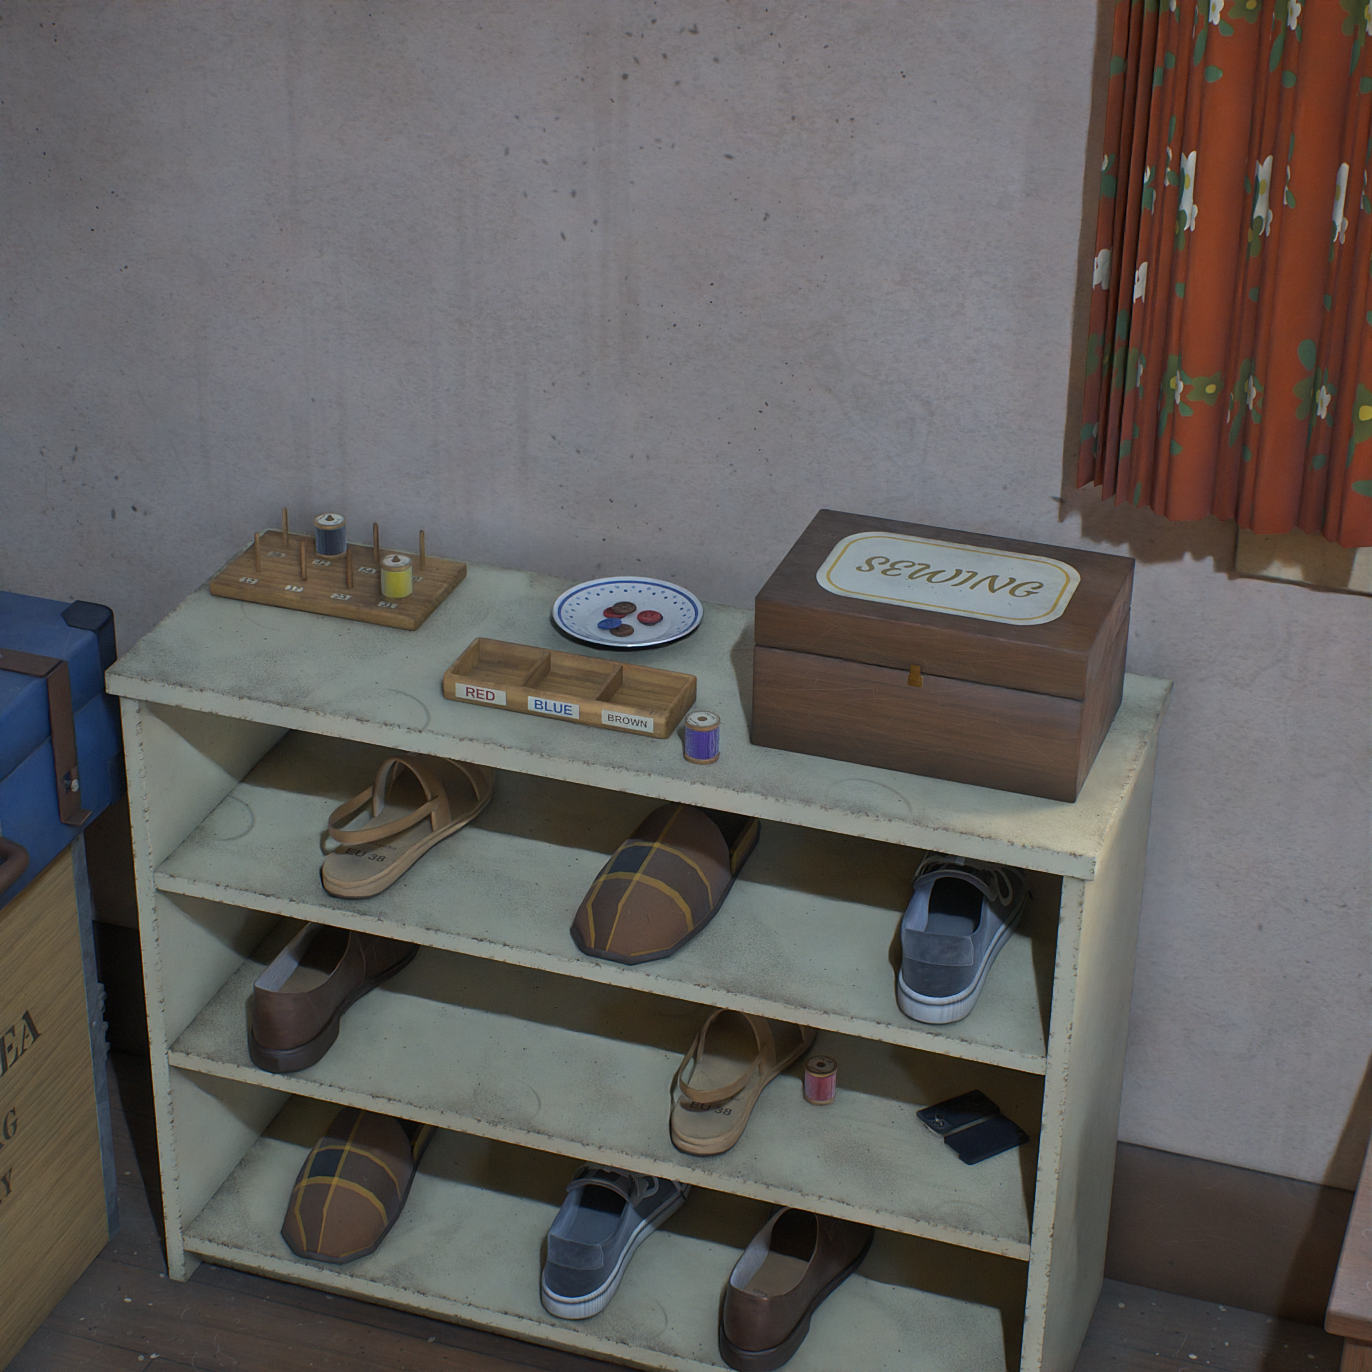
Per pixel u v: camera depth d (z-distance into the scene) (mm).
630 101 2521
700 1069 2687
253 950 2879
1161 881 2687
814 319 2554
